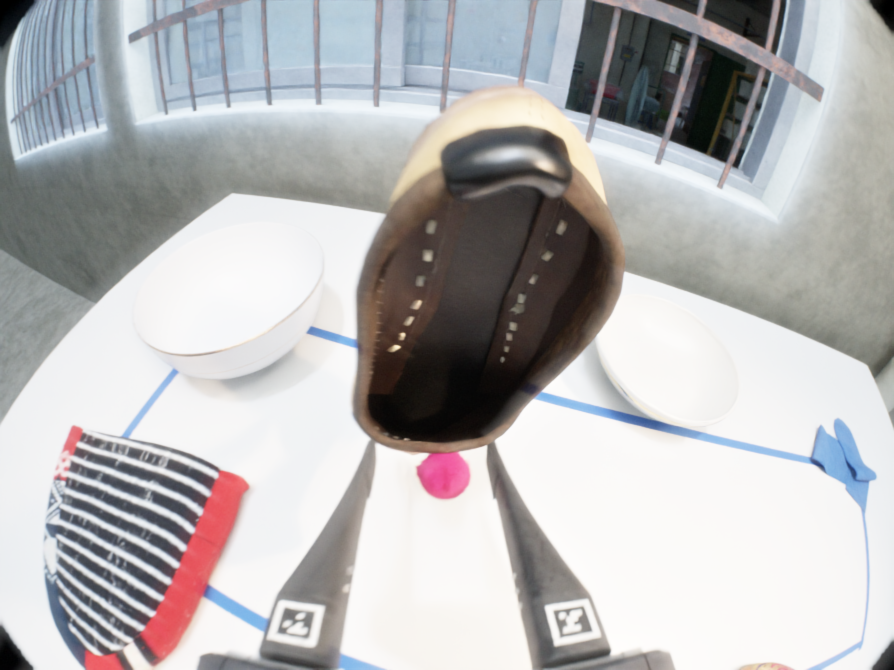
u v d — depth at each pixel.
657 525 0.296
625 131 0.560
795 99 0.374
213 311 0.417
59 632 0.114
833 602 0.195
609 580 0.261
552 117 0.076
